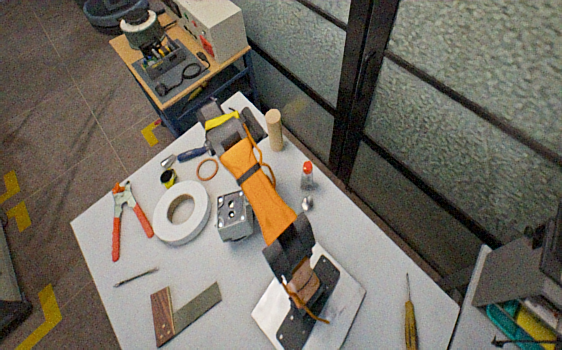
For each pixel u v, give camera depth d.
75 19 2.517
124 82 2.068
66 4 2.657
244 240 0.873
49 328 1.180
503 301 0.704
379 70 0.936
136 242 0.856
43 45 2.283
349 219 0.927
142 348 0.705
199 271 0.815
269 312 0.752
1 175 1.586
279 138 1.015
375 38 0.859
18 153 1.675
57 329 1.179
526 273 0.632
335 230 0.903
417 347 0.709
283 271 0.521
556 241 0.541
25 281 1.280
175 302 0.767
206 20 1.150
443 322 0.765
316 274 0.717
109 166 1.648
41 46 2.274
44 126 1.801
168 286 0.784
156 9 2.668
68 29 2.425
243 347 0.715
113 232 0.856
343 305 0.769
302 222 0.528
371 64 0.933
